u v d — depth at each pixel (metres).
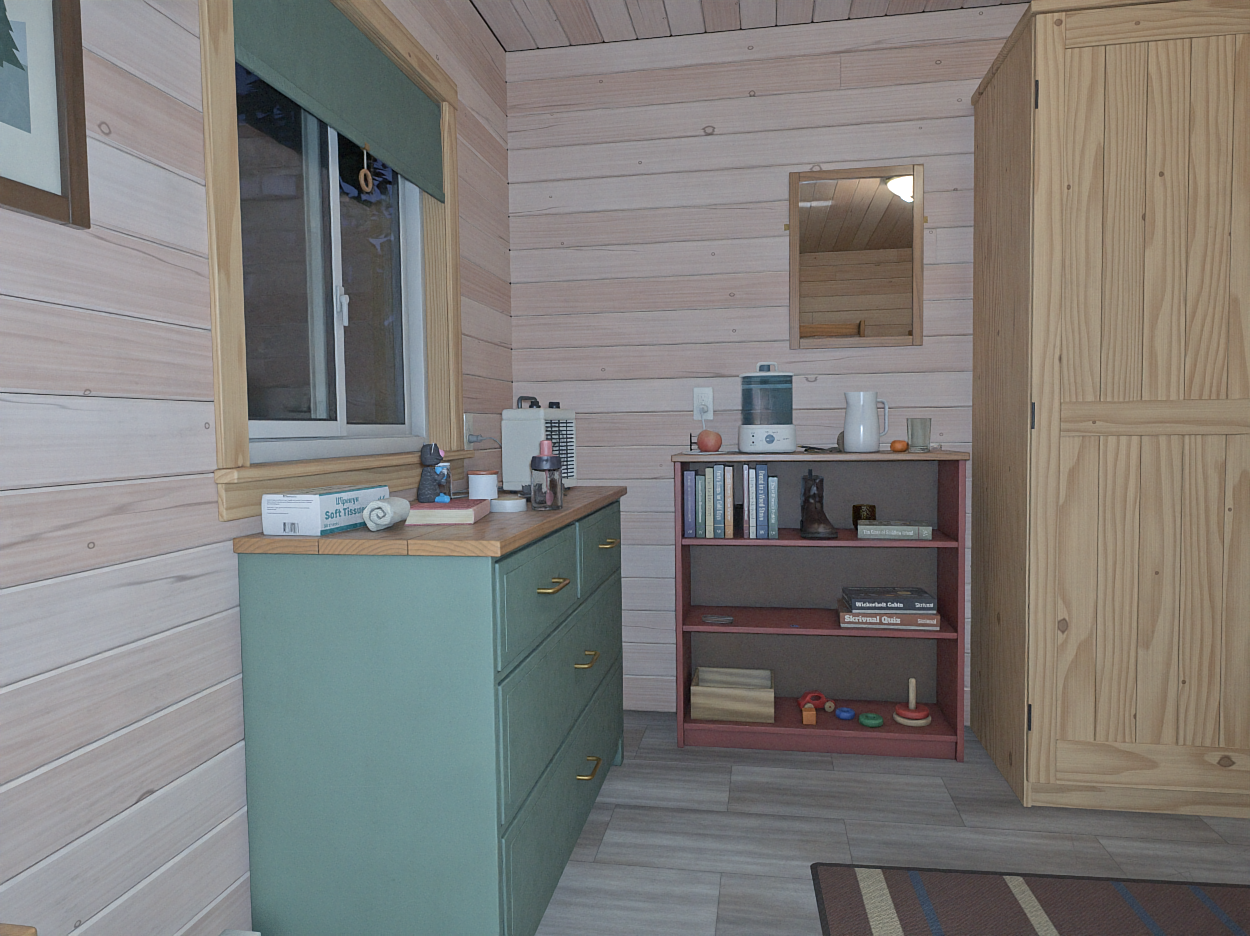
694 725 2.630
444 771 1.356
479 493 1.904
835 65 2.751
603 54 2.880
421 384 2.376
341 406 1.929
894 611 2.557
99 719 1.134
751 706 2.636
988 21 2.664
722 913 1.738
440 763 1.356
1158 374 2.077
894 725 2.592
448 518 1.535
